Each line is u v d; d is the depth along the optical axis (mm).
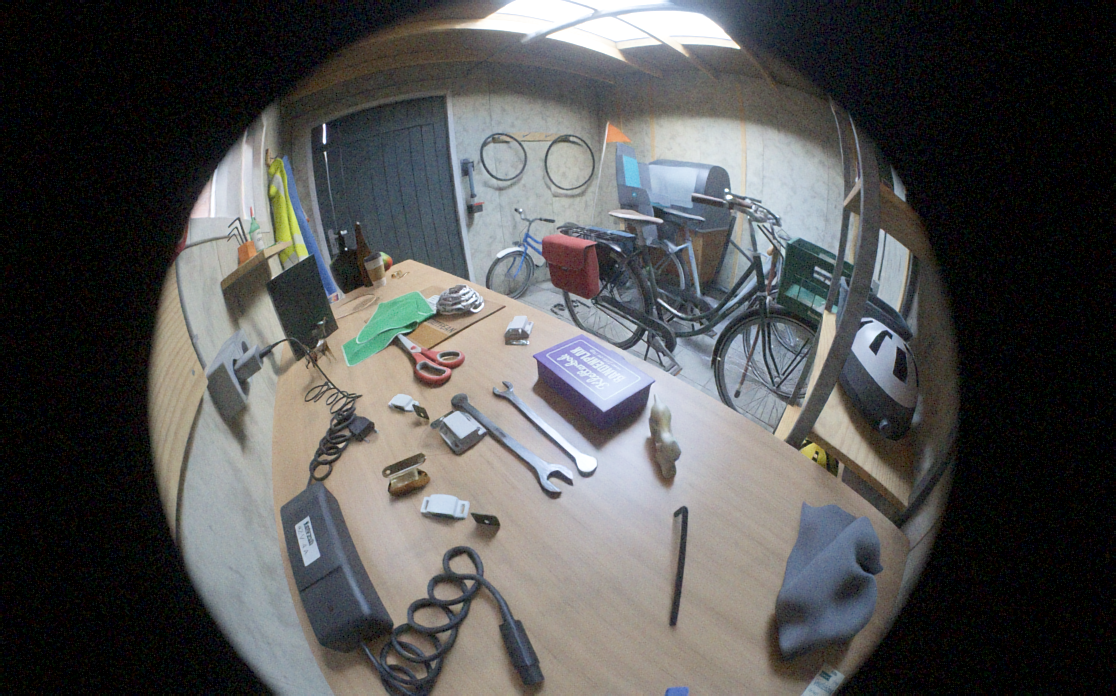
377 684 131
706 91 1358
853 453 262
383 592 203
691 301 1826
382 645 163
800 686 87
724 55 718
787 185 1468
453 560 234
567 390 362
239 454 221
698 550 225
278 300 438
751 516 239
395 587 209
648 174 1807
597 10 445
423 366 450
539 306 2620
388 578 215
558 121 2131
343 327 630
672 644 166
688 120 1721
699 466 292
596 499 276
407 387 422
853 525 142
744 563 206
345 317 681
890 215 131
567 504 274
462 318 564
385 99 1116
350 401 402
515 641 167
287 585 184
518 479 298
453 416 344
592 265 1532
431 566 228
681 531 218
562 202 2733
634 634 178
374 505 274
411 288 764
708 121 1595
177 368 95
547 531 254
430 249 2194
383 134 1355
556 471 298
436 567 228
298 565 169
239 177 229
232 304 296
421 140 1587
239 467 209
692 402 363
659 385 391
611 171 2694
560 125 2173
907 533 144
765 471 274
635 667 156
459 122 1635
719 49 649
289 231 781
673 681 140
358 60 529
